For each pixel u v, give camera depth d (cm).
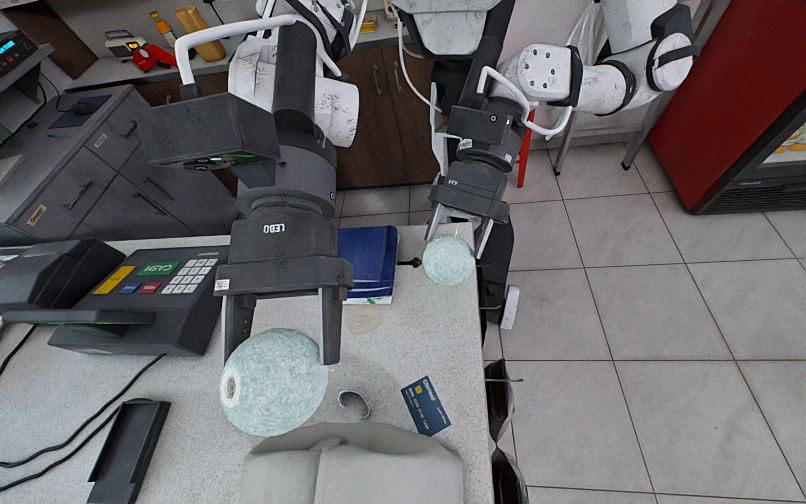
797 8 104.2
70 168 117.2
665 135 170.7
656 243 154.2
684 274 144.1
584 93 46.8
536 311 146.3
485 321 65.3
